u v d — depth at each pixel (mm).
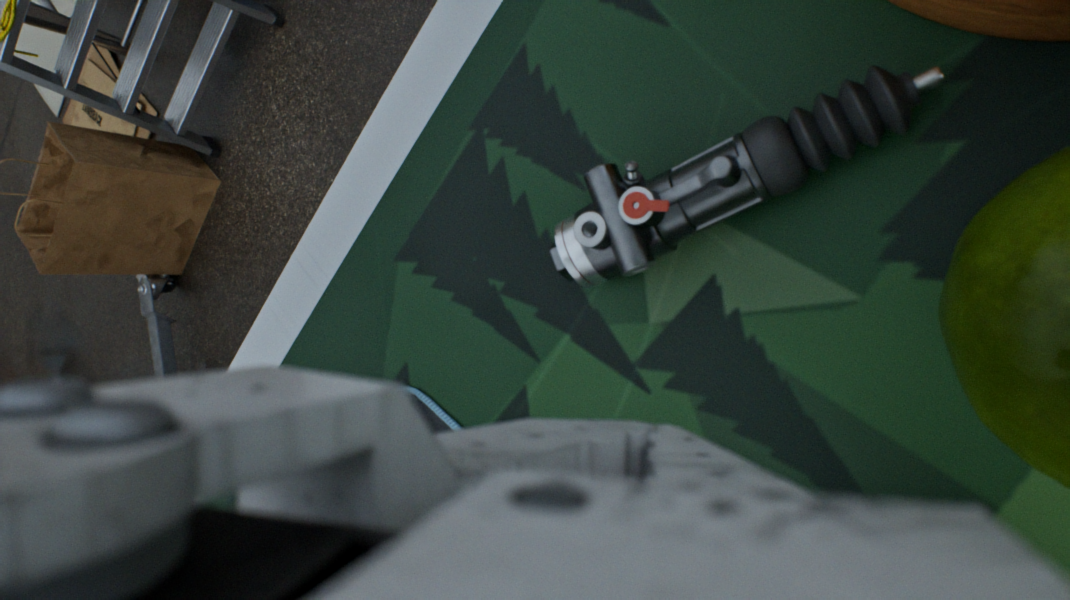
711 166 167
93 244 1548
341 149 1450
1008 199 115
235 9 1469
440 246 249
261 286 1612
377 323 268
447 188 247
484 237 238
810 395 180
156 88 1856
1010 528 156
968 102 159
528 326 229
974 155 158
